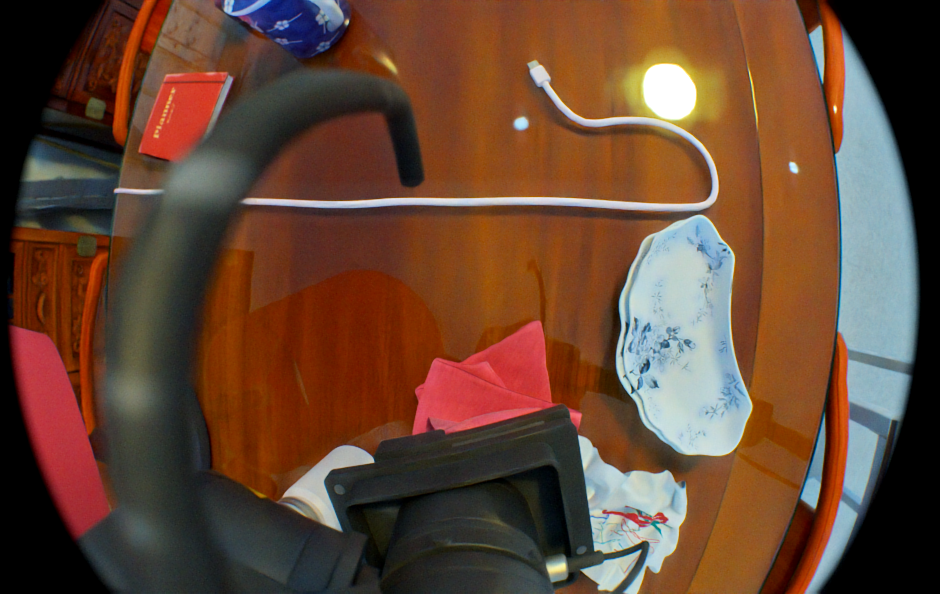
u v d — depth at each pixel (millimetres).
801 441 247
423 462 156
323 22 295
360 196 331
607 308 290
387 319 326
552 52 296
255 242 356
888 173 798
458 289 314
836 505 232
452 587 84
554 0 295
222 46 378
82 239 879
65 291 821
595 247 292
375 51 330
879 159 810
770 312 258
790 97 247
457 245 314
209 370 372
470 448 157
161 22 511
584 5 289
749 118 260
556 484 149
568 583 140
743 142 262
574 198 285
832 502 235
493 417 251
